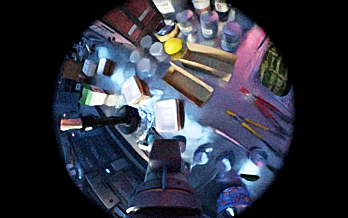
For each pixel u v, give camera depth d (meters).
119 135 1.802
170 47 0.324
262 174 0.238
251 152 0.250
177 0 0.260
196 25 0.331
